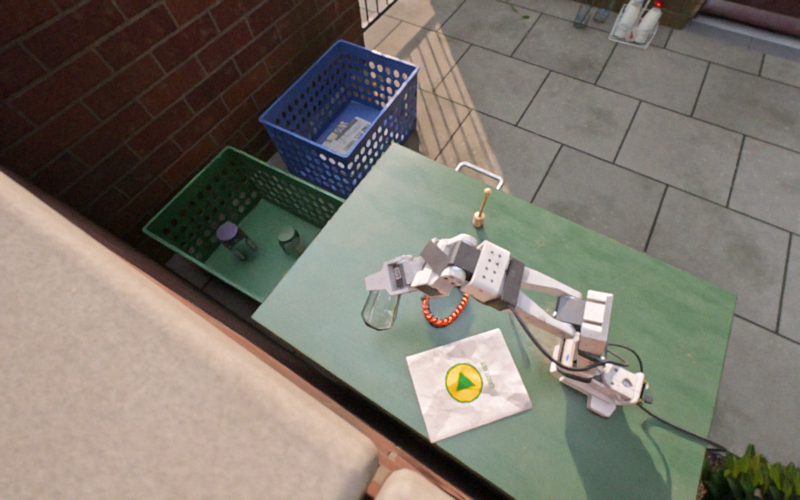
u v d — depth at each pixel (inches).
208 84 44.88
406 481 5.97
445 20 77.59
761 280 48.04
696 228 52.01
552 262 25.39
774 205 53.39
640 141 59.99
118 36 34.57
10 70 29.34
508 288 13.58
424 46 73.64
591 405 20.48
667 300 23.84
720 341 22.51
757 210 53.08
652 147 59.30
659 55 69.99
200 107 45.38
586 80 67.34
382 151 54.58
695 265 49.34
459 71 69.68
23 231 8.10
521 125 62.54
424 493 5.82
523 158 59.09
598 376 19.39
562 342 19.40
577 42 72.66
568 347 18.78
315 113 58.69
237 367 6.67
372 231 27.05
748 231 51.51
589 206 54.34
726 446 39.34
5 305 7.27
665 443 20.04
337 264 25.86
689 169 56.97
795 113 61.80
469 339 22.98
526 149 59.97
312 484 5.68
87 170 37.62
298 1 50.84
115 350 6.77
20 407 6.36
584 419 20.72
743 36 71.87
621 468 19.56
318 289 25.00
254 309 48.42
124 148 39.78
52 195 35.94
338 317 24.02
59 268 7.63
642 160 58.11
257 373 6.71
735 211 53.12
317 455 5.86
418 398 21.49
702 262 49.52
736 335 44.81
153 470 5.84
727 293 23.93
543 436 20.39
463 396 21.46
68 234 8.28
